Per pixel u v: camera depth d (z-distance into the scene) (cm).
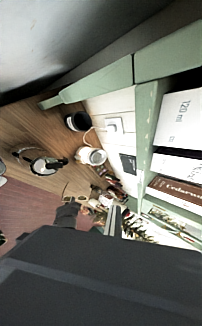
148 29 17.4
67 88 13.6
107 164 73.5
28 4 6.8
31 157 23.6
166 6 14.9
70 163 49.1
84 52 19.6
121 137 42.5
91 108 37.8
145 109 9.8
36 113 30.3
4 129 27.3
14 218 129.8
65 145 42.3
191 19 14.7
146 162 17.5
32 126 31.2
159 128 12.0
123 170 70.4
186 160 14.5
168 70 6.8
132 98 26.6
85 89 11.7
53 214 180.1
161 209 36.7
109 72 8.8
